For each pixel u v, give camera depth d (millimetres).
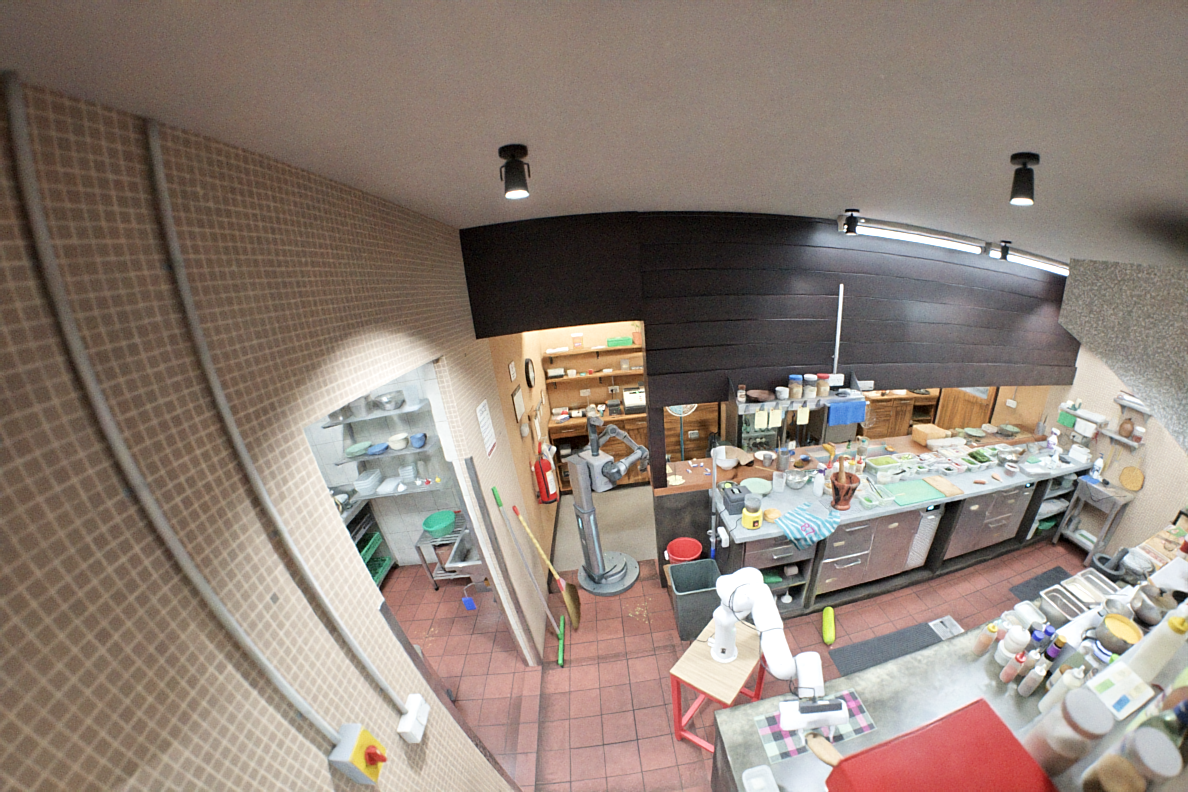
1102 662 1055
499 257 1777
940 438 3137
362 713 695
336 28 259
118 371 269
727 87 585
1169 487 2070
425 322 1320
